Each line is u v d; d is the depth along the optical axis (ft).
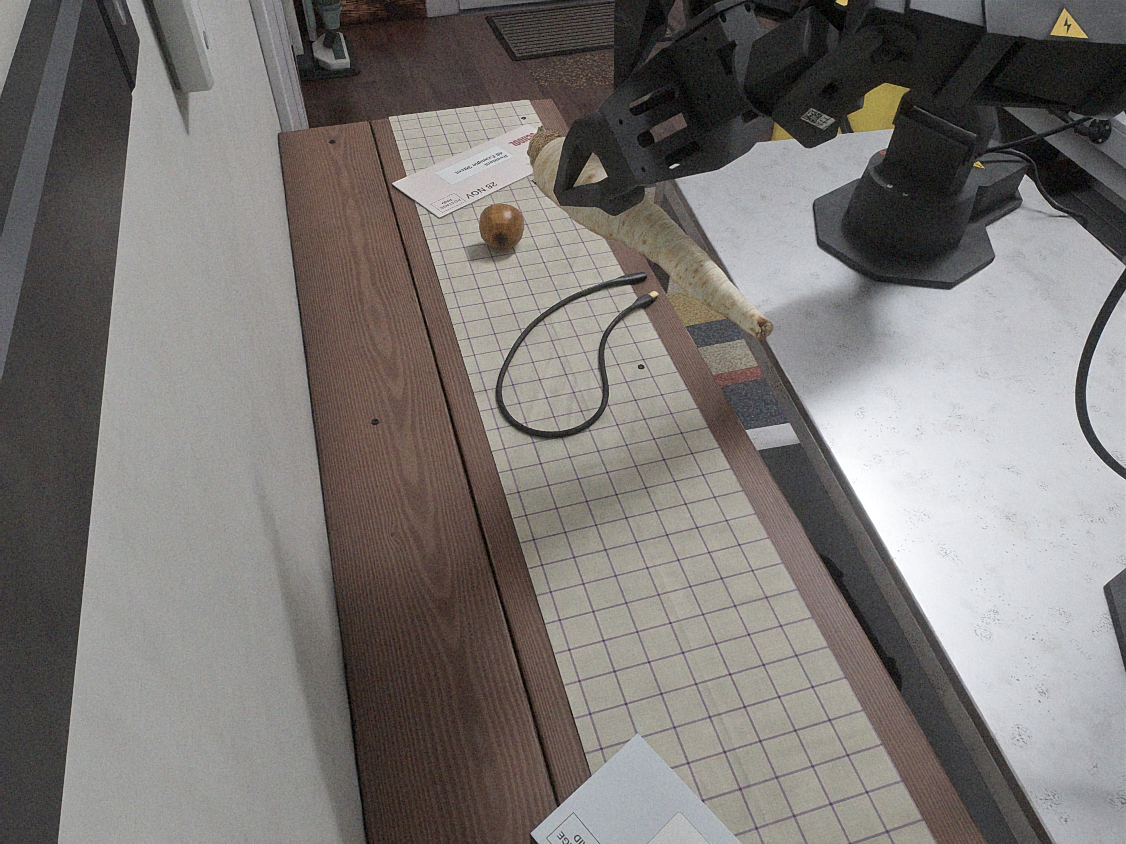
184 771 0.726
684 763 1.961
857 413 2.630
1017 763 1.902
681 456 2.595
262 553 1.314
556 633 2.181
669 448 2.616
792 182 3.527
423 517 2.426
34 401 0.420
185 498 0.917
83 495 0.459
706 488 2.512
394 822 1.866
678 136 1.341
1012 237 3.287
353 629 2.182
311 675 1.559
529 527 2.405
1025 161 3.339
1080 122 2.885
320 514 2.323
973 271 3.109
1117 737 1.947
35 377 0.427
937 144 2.934
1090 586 2.220
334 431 2.644
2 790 0.318
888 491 2.423
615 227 1.617
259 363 1.723
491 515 2.437
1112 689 2.026
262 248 2.238
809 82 1.178
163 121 1.232
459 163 3.701
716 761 1.966
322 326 2.977
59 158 0.535
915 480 2.453
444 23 11.029
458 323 2.995
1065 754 1.918
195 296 1.202
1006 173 3.275
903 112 3.025
